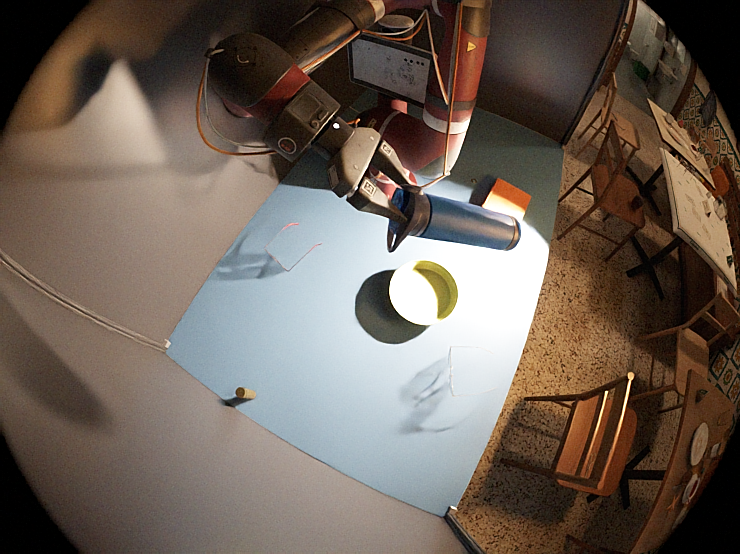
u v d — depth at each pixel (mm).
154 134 547
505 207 1022
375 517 485
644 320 1585
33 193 317
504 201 1033
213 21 499
